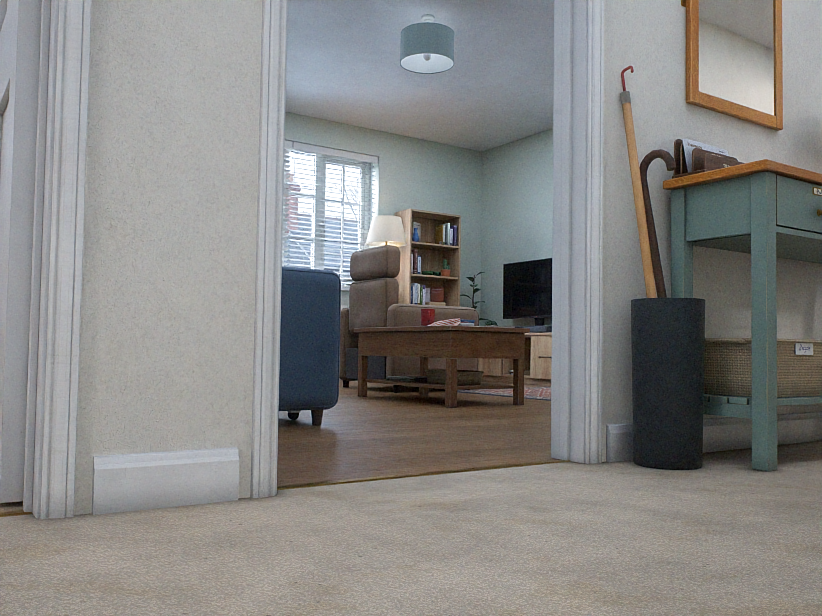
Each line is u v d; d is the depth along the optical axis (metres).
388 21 4.831
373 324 5.304
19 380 1.379
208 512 1.346
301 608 0.858
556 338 2.105
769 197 1.953
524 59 5.425
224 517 1.309
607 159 2.089
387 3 4.579
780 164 1.958
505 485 1.662
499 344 4.060
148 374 1.386
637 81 2.168
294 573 0.991
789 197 2.005
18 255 1.383
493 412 3.617
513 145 7.540
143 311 1.384
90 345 1.332
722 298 2.366
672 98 2.255
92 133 1.343
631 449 2.088
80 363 1.322
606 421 2.059
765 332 1.934
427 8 4.638
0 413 1.391
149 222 1.394
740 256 2.426
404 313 5.112
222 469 1.442
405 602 0.884
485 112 6.647
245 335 1.492
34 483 1.308
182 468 1.400
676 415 1.920
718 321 2.351
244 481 1.482
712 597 0.920
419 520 1.309
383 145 7.272
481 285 7.881
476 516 1.348
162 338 1.402
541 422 3.147
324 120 6.923
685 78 2.292
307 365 2.810
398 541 1.164
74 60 1.317
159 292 1.401
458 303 7.348
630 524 1.304
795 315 2.595
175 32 1.431
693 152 2.135
